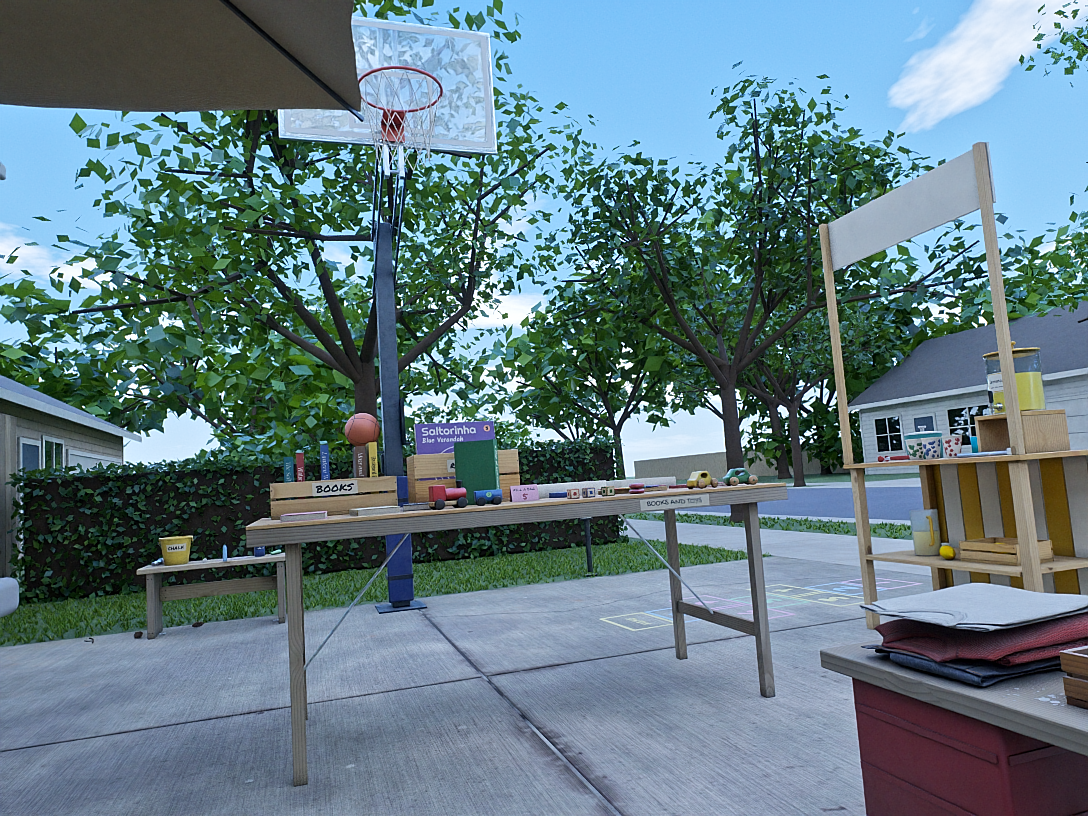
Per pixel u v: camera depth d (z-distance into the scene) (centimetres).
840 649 148.5
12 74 217.6
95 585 690.1
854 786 182.8
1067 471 301.7
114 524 705.4
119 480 710.5
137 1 211.8
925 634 134.3
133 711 295.3
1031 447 290.1
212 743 249.4
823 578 504.4
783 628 361.6
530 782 198.9
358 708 277.9
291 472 254.1
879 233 334.7
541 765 210.2
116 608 592.2
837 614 385.1
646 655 327.4
